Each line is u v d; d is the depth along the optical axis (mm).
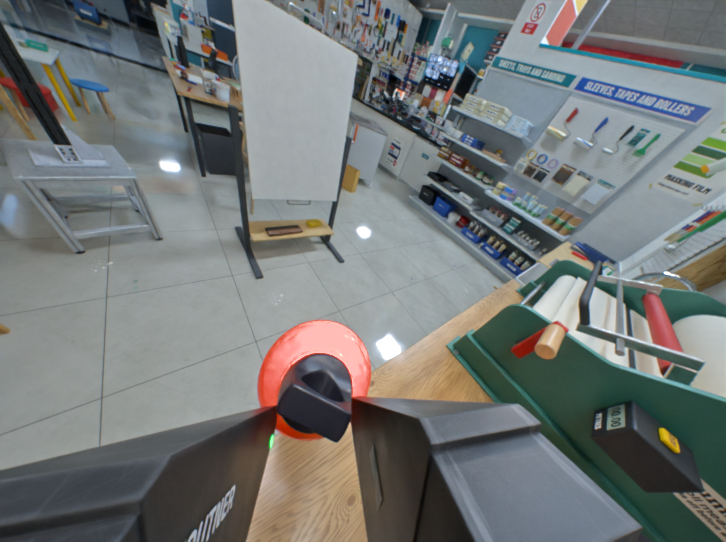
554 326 352
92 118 2328
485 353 501
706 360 445
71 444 773
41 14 4417
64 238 1173
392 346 1566
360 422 87
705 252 1004
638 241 2306
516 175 2984
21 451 728
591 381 368
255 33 966
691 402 290
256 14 934
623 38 4954
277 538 253
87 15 4831
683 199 2039
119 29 5987
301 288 1656
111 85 3116
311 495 288
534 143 2761
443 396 459
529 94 2692
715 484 290
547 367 416
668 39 4482
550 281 863
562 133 2435
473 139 3025
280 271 1705
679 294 630
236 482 53
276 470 293
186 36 4027
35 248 1198
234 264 1597
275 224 1776
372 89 8793
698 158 1934
